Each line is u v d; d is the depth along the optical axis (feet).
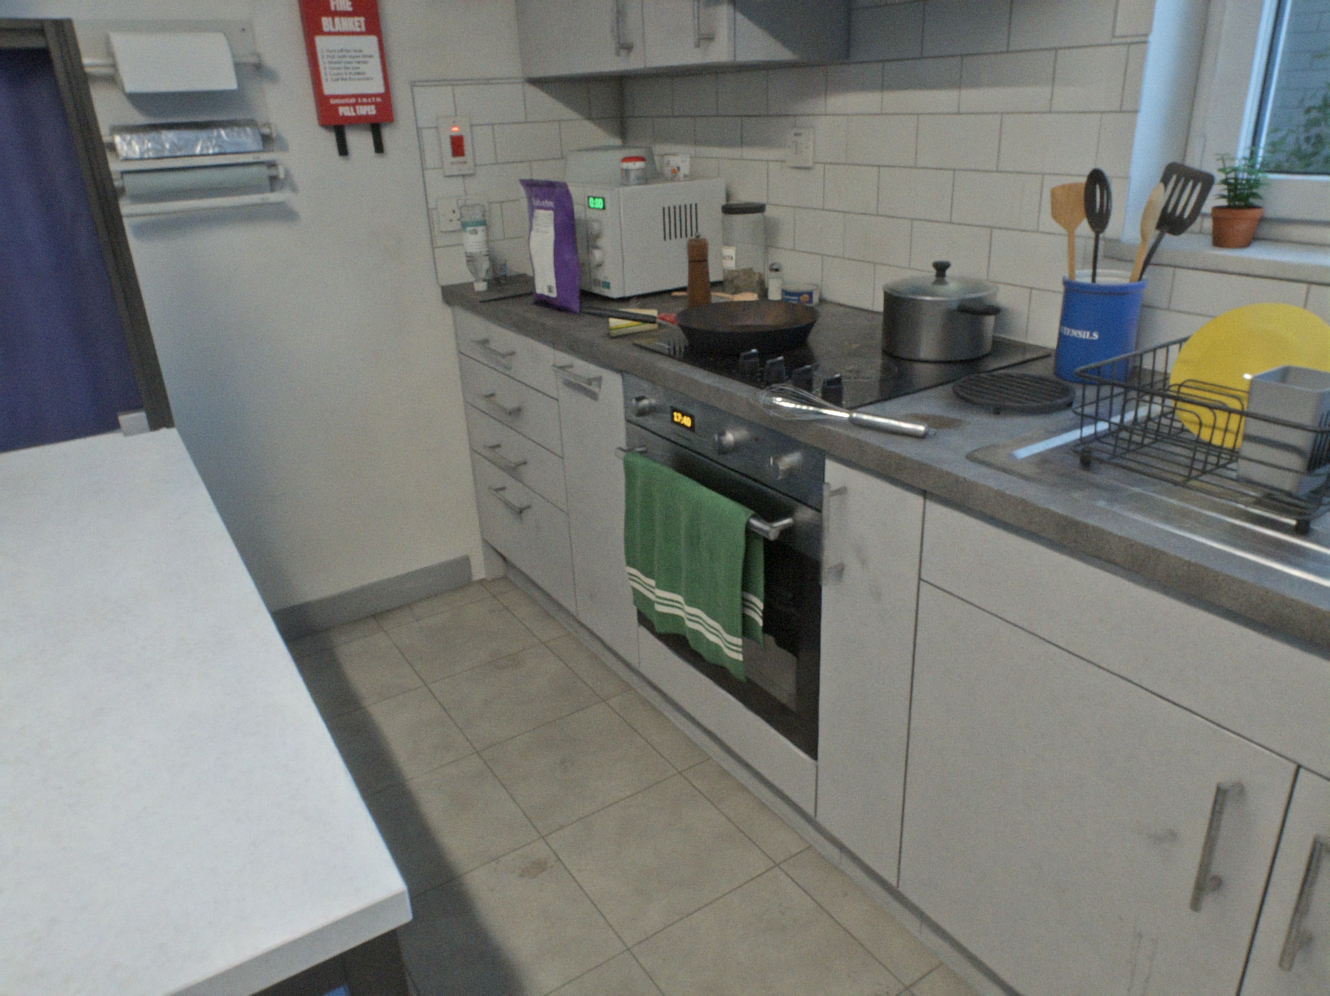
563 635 8.632
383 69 7.624
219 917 2.111
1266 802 3.233
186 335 7.555
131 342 5.177
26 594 3.591
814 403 4.839
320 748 2.654
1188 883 3.571
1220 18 4.964
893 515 4.425
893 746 4.842
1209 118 5.060
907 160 6.304
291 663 3.068
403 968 2.282
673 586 5.918
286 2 7.242
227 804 2.454
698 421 5.628
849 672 4.998
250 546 8.337
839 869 5.913
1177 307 5.036
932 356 5.448
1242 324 3.942
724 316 6.443
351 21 7.392
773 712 5.720
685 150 8.327
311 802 2.449
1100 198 4.684
